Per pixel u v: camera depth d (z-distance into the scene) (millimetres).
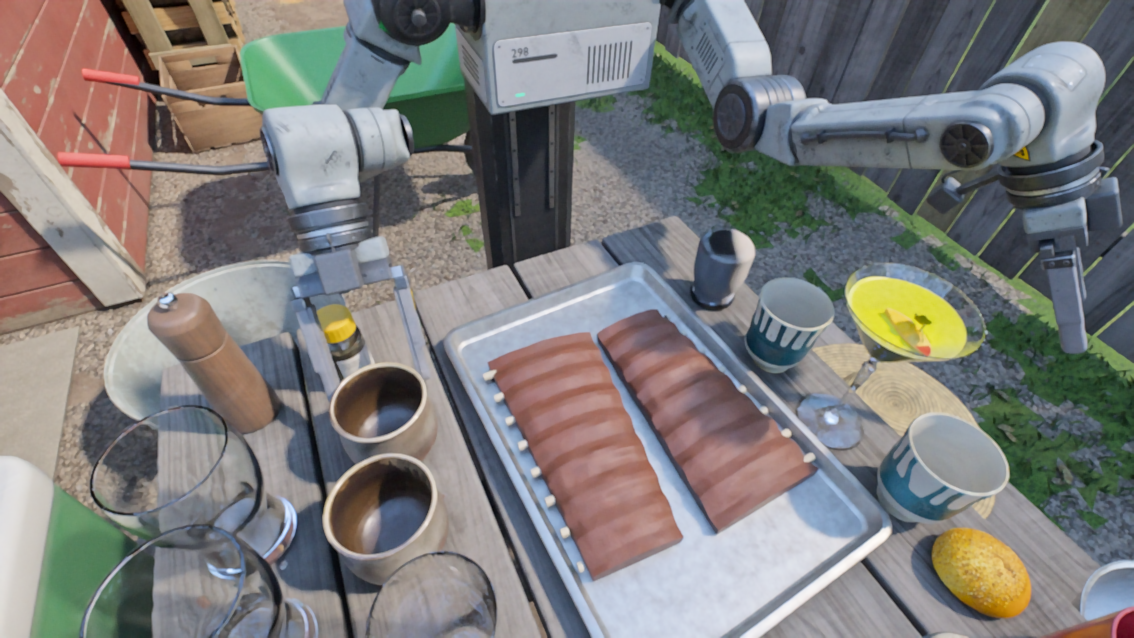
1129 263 1540
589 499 481
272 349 628
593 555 461
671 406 556
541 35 663
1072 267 455
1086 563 805
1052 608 465
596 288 708
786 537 495
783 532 498
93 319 1623
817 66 2277
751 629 424
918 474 454
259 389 533
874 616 454
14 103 1338
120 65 2235
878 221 2128
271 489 512
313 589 453
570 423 534
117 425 1381
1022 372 1616
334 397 487
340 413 493
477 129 934
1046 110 413
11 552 442
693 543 488
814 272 1900
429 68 1967
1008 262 1831
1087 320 1676
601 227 2035
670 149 2456
